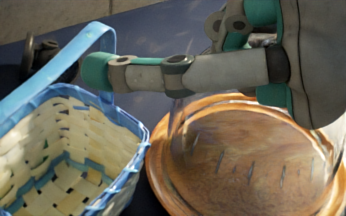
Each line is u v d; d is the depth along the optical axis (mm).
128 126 897
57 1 1285
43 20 1295
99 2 1337
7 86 1076
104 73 532
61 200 949
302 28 506
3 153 889
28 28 1288
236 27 540
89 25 829
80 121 942
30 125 919
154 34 1193
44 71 779
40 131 931
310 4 504
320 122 533
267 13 525
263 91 544
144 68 516
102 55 539
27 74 1061
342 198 988
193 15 1239
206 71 502
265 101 548
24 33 1290
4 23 1254
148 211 958
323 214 976
